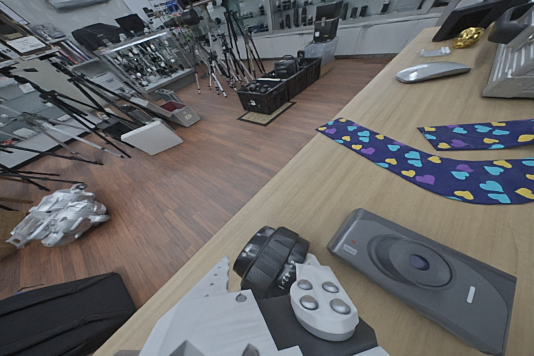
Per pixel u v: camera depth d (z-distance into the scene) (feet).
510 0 0.965
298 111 5.198
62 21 7.468
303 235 0.466
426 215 0.435
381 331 0.317
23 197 5.147
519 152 0.498
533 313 0.294
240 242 0.490
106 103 10.833
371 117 0.754
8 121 6.424
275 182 0.615
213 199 3.512
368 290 0.360
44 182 5.508
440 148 0.558
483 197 0.429
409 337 0.305
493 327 0.242
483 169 0.478
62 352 1.614
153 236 3.201
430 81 0.850
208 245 0.504
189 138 5.478
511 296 0.260
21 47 3.024
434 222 0.421
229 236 0.510
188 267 0.472
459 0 2.028
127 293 2.560
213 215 3.240
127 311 2.289
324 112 4.858
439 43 1.138
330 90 5.691
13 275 3.265
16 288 3.057
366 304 0.346
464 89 0.751
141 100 4.901
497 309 0.253
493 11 1.010
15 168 6.596
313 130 4.392
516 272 0.332
